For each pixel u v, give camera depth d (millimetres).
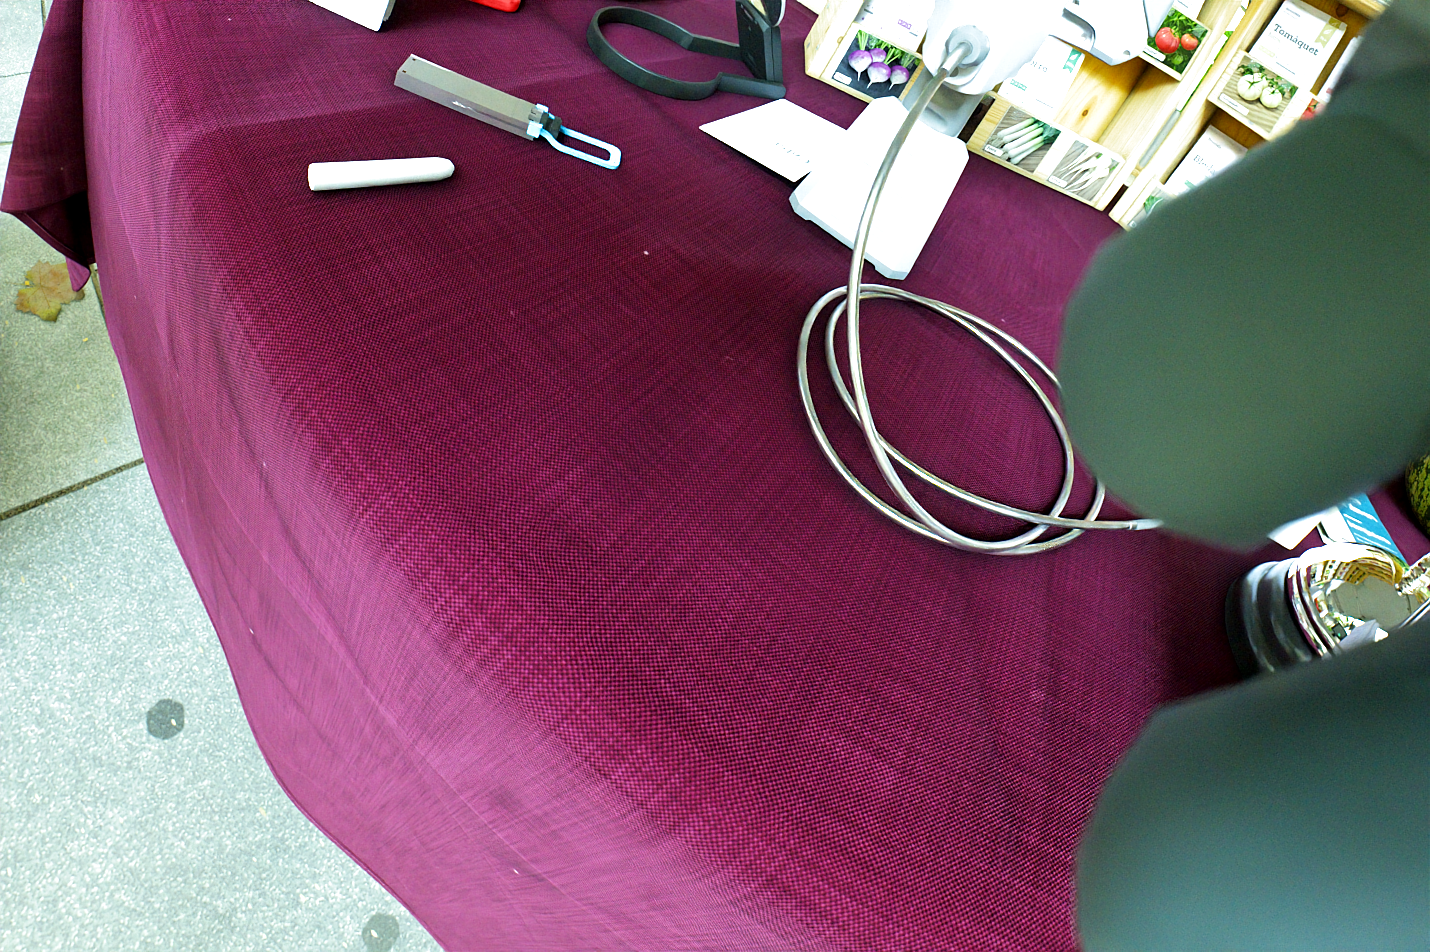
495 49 338
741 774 88
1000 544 177
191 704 249
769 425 203
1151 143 606
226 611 176
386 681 115
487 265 204
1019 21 303
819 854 75
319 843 214
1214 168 591
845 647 131
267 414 127
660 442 175
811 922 63
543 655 99
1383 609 133
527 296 202
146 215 178
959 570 171
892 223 332
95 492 338
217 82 191
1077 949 59
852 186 340
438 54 301
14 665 180
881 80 573
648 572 131
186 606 316
